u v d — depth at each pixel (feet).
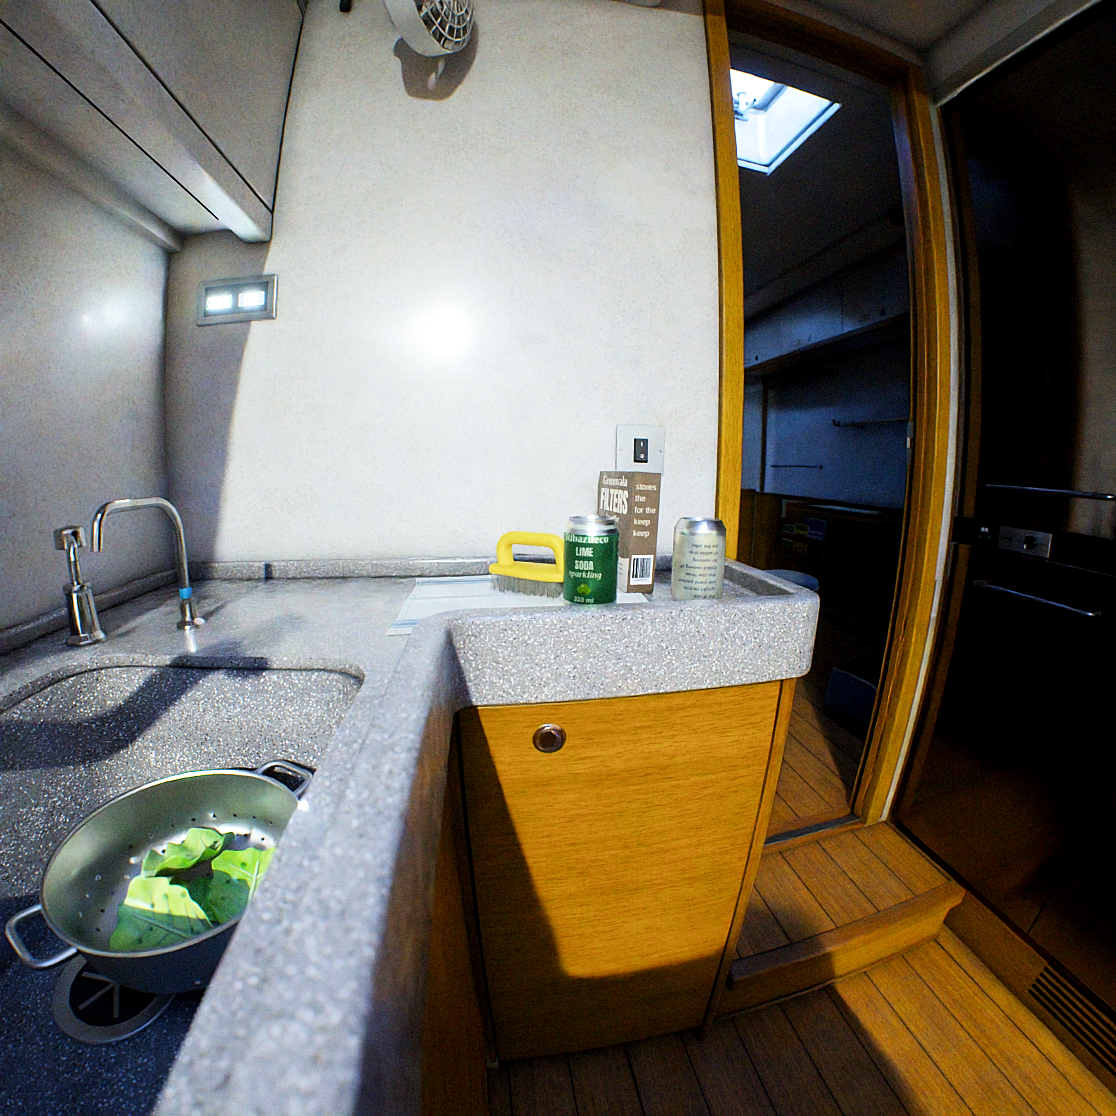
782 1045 2.215
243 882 1.073
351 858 0.506
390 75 2.008
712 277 2.535
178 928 0.832
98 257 1.483
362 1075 0.273
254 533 2.378
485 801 1.699
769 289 8.334
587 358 2.513
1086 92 1.438
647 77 2.231
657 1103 1.938
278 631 1.573
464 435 2.483
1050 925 1.942
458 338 2.383
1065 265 1.951
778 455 11.065
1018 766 2.434
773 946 2.517
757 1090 1.946
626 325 2.512
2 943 0.640
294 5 1.662
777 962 2.390
